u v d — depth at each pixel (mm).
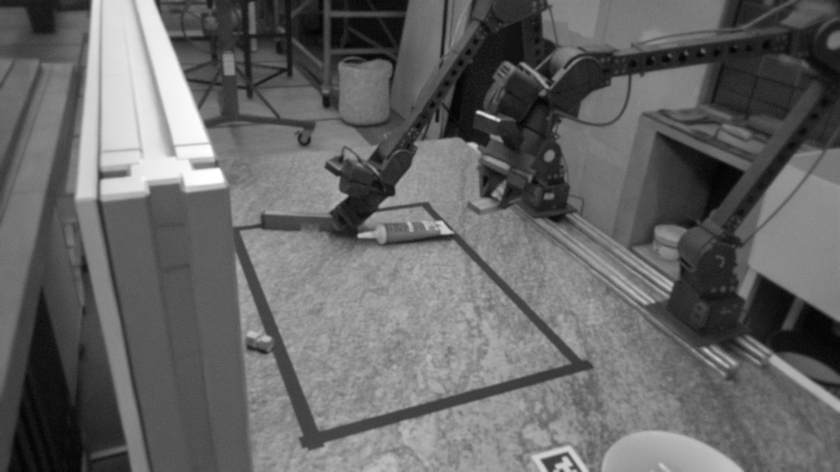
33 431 1054
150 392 230
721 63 2407
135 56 386
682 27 2505
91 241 196
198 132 248
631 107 2827
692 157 2399
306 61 6024
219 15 3613
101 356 2091
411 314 1211
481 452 915
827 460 946
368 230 1508
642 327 1223
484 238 1511
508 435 948
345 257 1387
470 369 1078
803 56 942
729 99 2383
